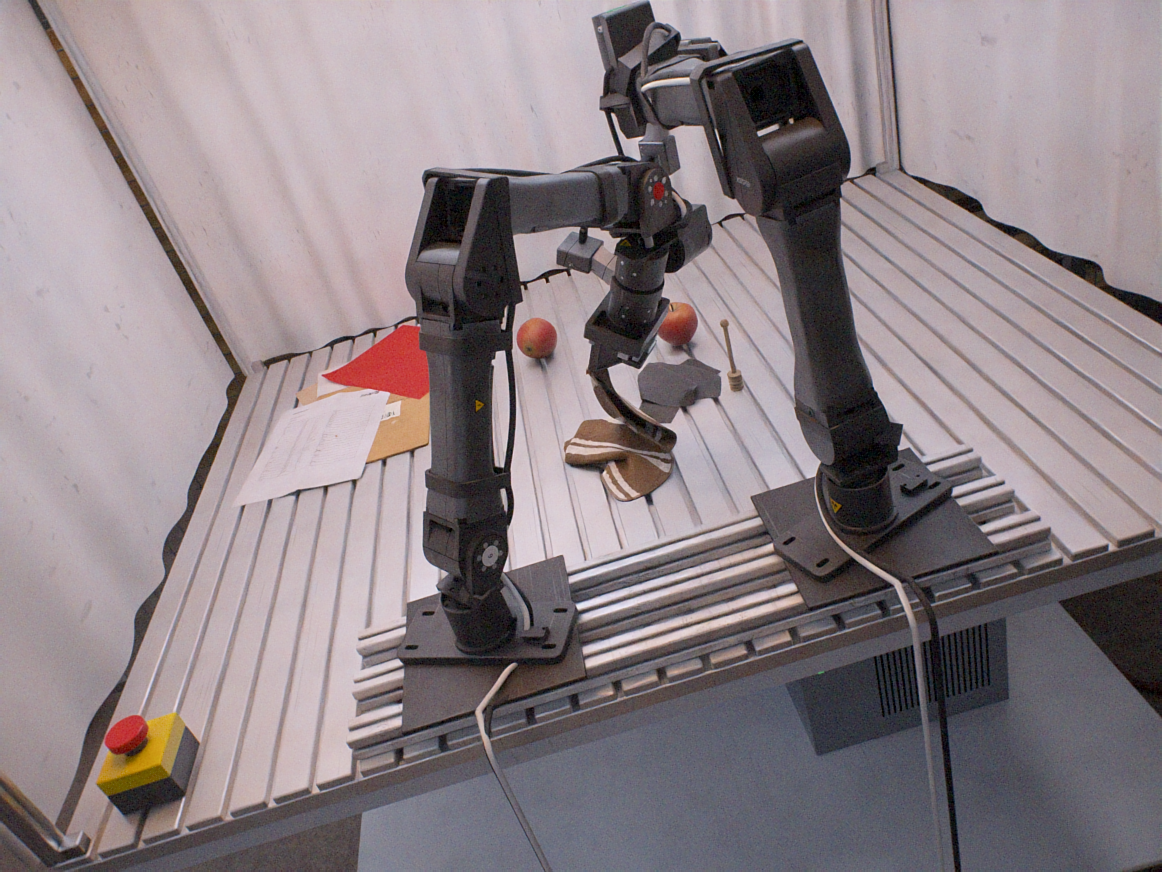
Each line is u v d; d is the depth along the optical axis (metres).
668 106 0.909
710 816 1.493
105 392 1.296
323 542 1.244
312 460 1.431
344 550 1.228
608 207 0.913
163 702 1.059
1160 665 1.757
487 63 1.624
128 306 1.456
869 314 1.352
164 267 1.674
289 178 1.660
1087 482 0.949
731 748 1.589
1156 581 1.917
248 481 1.446
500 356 1.574
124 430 1.320
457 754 0.901
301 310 1.785
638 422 1.257
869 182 1.766
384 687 0.945
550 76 1.643
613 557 1.007
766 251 1.633
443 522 0.868
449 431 0.842
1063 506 0.930
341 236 1.729
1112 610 1.887
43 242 1.294
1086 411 1.041
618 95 1.025
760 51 0.758
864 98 1.752
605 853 1.490
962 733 1.495
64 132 1.415
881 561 0.857
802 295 0.808
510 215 0.807
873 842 1.386
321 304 1.809
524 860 1.519
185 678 1.086
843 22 1.661
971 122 1.511
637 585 0.959
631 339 1.037
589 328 1.044
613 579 1.004
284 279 1.748
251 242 1.708
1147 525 0.881
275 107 1.607
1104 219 1.235
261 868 1.931
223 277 1.756
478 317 0.821
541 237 1.804
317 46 1.560
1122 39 1.075
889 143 1.752
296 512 1.352
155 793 0.920
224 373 1.796
